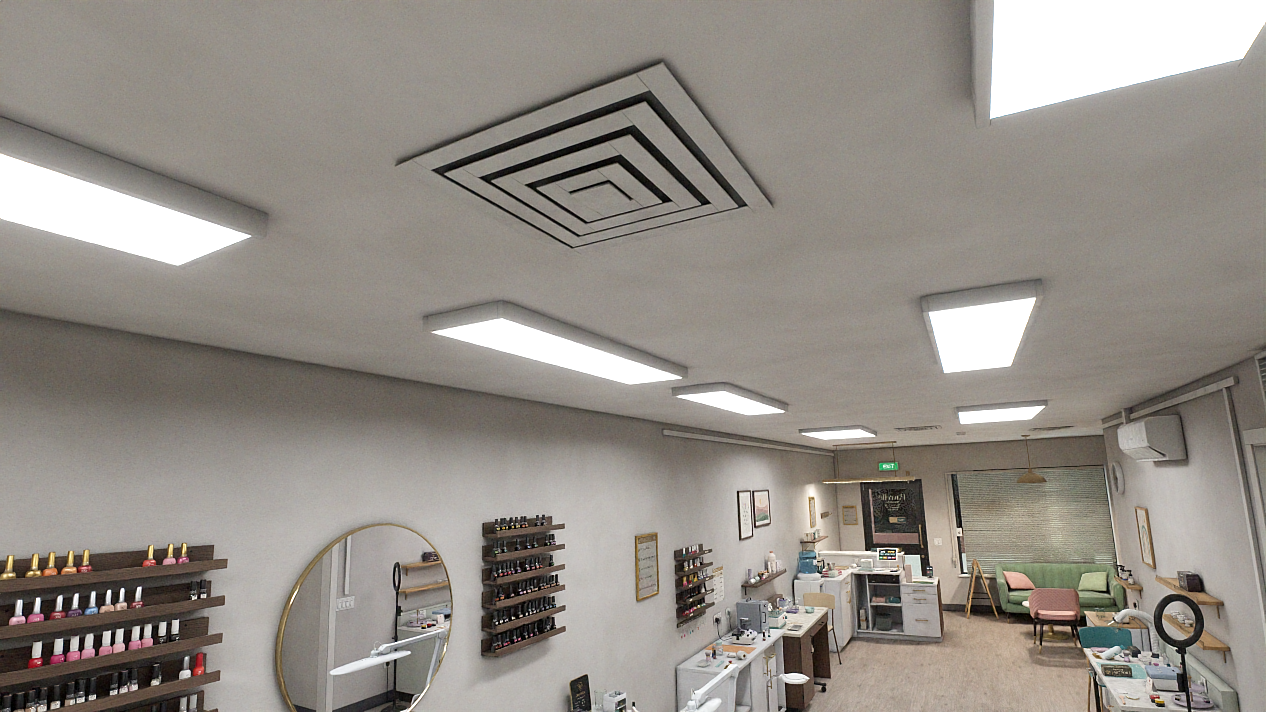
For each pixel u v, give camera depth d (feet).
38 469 5.135
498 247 4.113
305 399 7.493
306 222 3.619
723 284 5.031
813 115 2.705
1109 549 29.164
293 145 2.800
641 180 3.232
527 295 5.169
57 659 4.896
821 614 21.408
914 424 19.547
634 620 13.881
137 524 5.761
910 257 4.513
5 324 5.036
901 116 2.722
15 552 4.926
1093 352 8.382
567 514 12.079
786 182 3.322
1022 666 22.159
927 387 11.304
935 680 21.180
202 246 3.556
